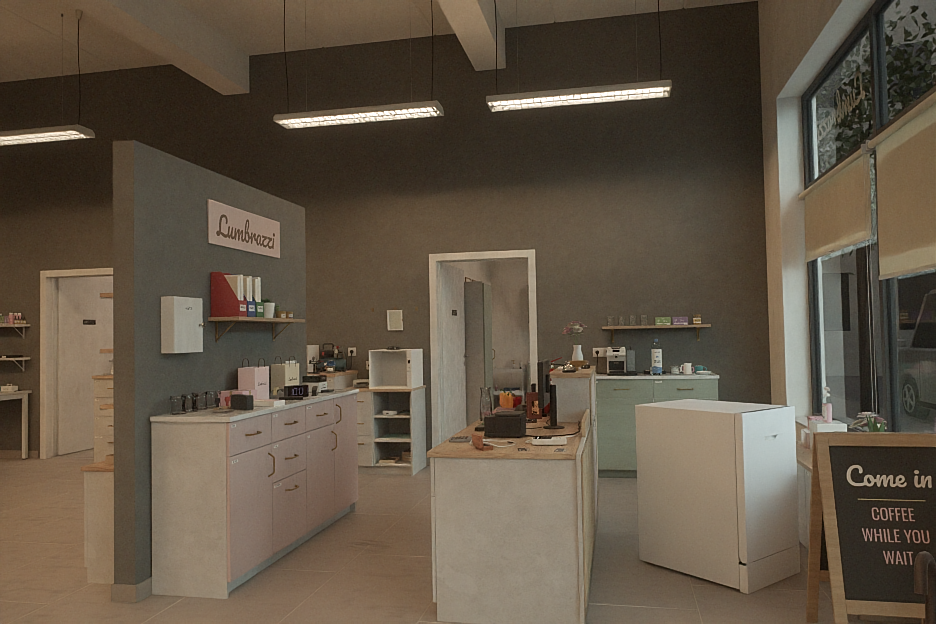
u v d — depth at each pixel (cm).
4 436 803.3
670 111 664.4
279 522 403.9
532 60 692.4
